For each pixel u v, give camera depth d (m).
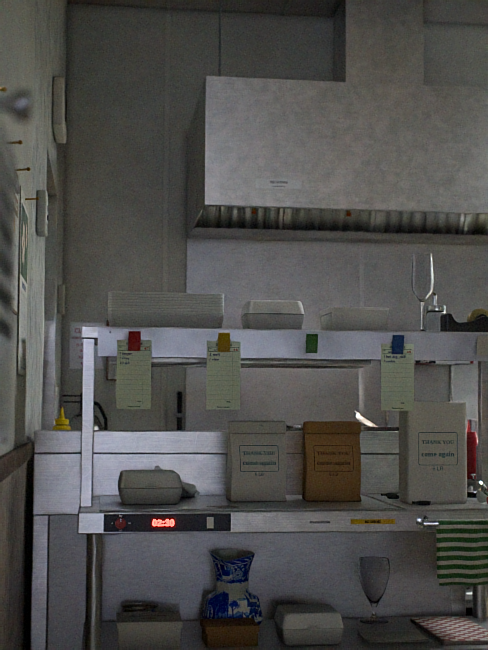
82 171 5.782
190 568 3.118
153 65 5.866
